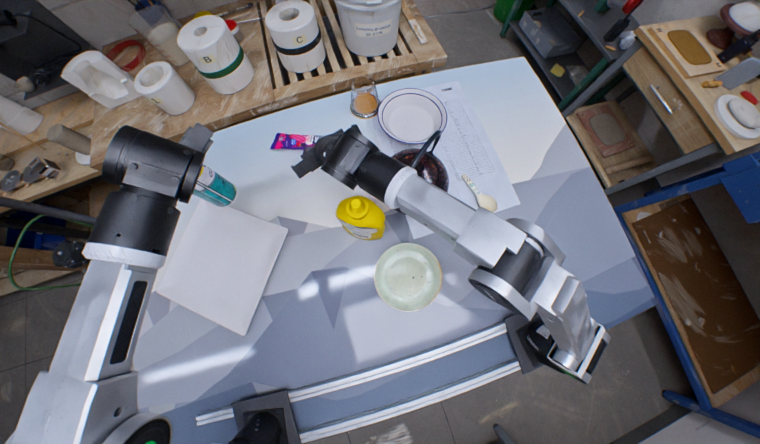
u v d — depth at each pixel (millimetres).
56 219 1268
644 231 1212
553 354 385
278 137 628
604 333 352
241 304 529
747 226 1097
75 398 134
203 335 517
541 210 595
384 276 540
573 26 1678
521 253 253
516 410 1219
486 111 668
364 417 461
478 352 512
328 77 732
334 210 593
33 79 734
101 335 150
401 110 652
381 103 612
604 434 1175
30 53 719
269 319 529
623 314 528
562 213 593
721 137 791
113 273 164
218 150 636
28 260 996
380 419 460
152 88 592
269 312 533
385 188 293
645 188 1558
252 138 645
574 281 245
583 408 1213
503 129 654
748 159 695
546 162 629
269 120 659
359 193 604
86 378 140
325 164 335
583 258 564
